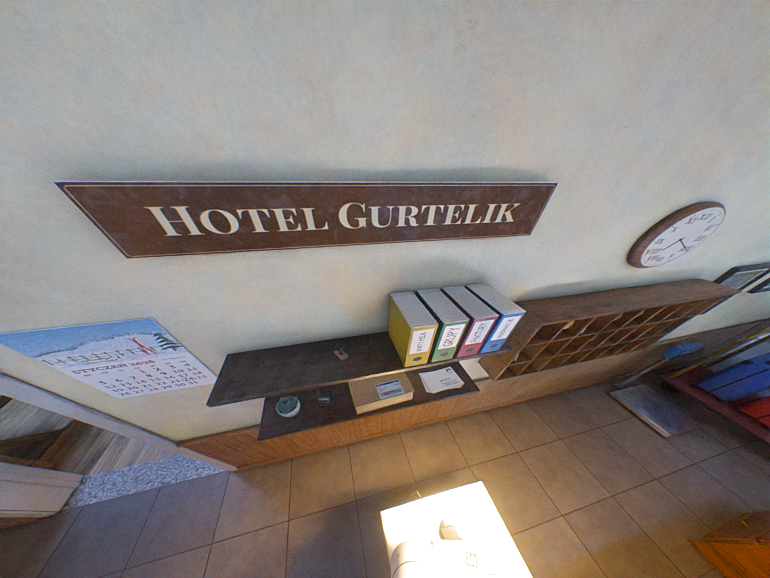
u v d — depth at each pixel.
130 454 1.646
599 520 1.384
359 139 0.401
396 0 0.302
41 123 0.306
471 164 0.476
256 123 0.355
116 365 0.640
